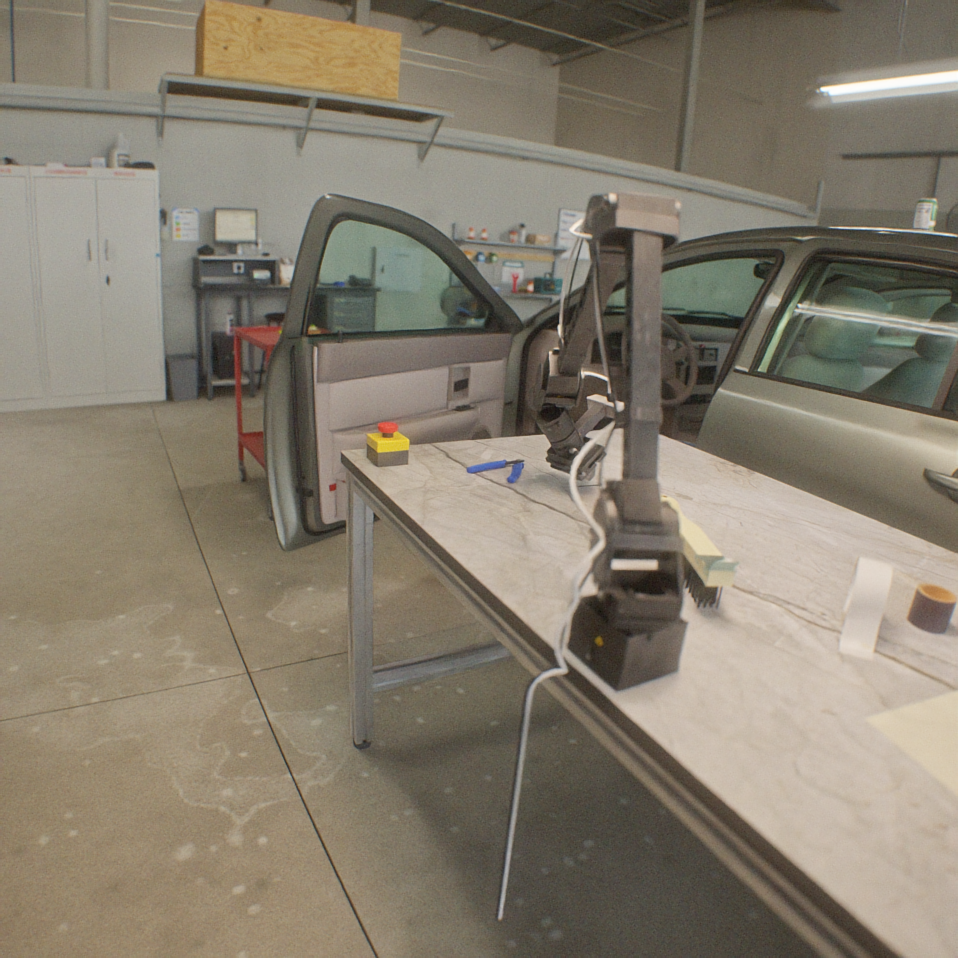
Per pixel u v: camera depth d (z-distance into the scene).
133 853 1.259
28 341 4.515
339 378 1.928
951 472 1.230
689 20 7.163
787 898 0.492
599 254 0.819
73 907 1.117
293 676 1.926
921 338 2.244
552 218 6.952
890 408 1.391
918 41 7.405
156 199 4.659
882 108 7.999
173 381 5.086
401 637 2.181
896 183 8.033
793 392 1.599
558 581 0.917
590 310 0.958
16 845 1.228
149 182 4.593
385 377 2.081
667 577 0.710
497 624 0.904
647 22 11.176
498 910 0.809
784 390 1.621
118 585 2.332
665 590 0.688
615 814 1.486
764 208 8.514
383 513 1.258
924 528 1.264
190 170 5.093
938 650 0.772
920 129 7.619
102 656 1.910
